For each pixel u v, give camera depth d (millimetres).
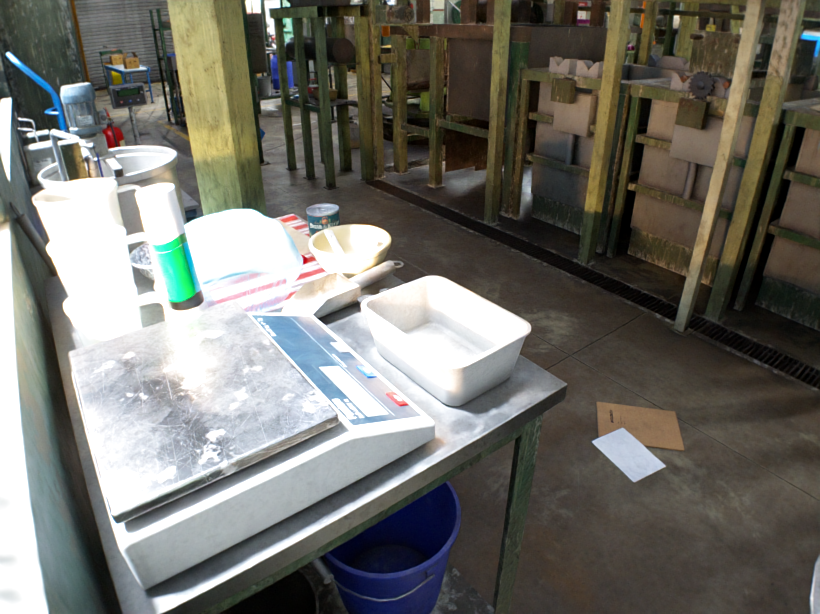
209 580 480
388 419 594
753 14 1750
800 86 2844
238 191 1907
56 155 1726
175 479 450
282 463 505
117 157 2127
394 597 944
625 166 2877
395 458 601
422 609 1025
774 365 2179
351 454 552
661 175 2833
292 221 1310
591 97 2961
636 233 3107
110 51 9956
